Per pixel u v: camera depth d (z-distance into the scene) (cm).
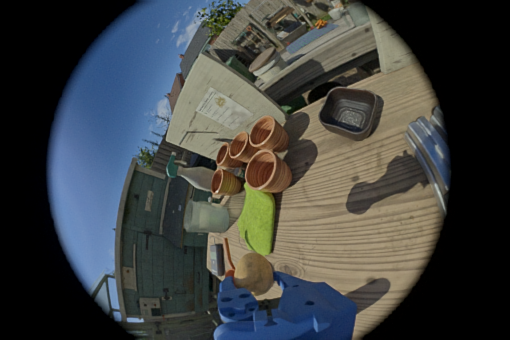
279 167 22.3
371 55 16.8
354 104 17.3
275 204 29.4
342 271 12.2
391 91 10.8
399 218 8.3
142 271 60.8
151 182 96.9
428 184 5.2
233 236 37.3
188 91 25.7
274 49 30.4
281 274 8.6
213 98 28.6
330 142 22.4
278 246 24.3
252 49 290.8
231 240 37.4
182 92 25.8
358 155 16.9
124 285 41.8
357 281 9.4
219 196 52.5
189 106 30.8
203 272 102.4
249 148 32.9
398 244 7.0
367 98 13.6
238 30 224.0
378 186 12.7
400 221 8.0
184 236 76.5
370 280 7.8
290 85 37.0
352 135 14.9
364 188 14.8
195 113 33.7
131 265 56.9
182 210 80.0
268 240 25.4
